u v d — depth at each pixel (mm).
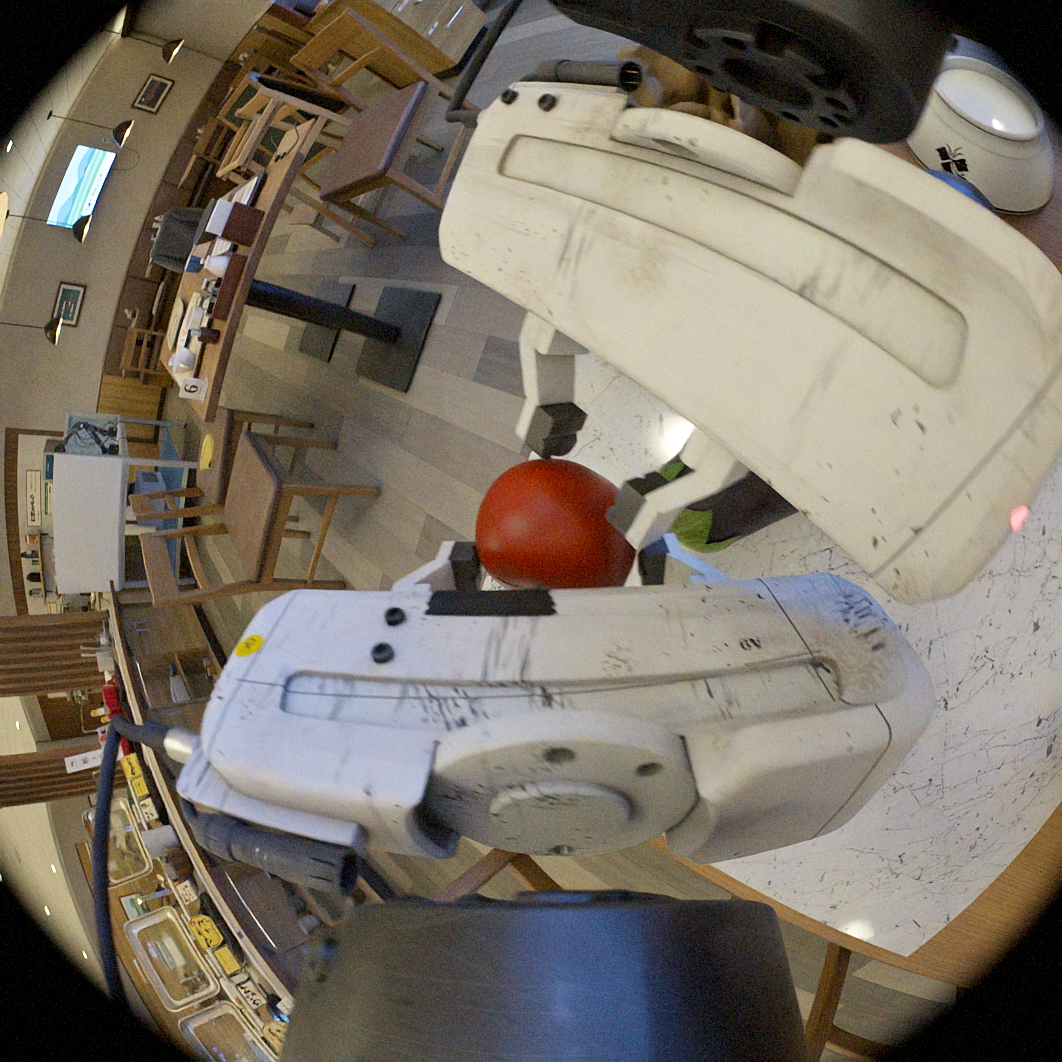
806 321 75
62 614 2046
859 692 85
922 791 197
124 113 2220
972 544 58
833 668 97
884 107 55
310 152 1791
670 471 256
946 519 62
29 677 1816
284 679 103
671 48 81
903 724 67
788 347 80
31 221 2024
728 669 101
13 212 1593
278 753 82
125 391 3981
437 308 1490
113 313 3455
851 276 67
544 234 117
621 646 111
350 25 750
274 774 78
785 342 80
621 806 81
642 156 88
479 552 169
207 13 1735
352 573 1735
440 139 1558
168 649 2452
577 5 73
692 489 114
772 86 78
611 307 108
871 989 548
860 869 211
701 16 57
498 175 124
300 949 1165
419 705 100
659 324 100
